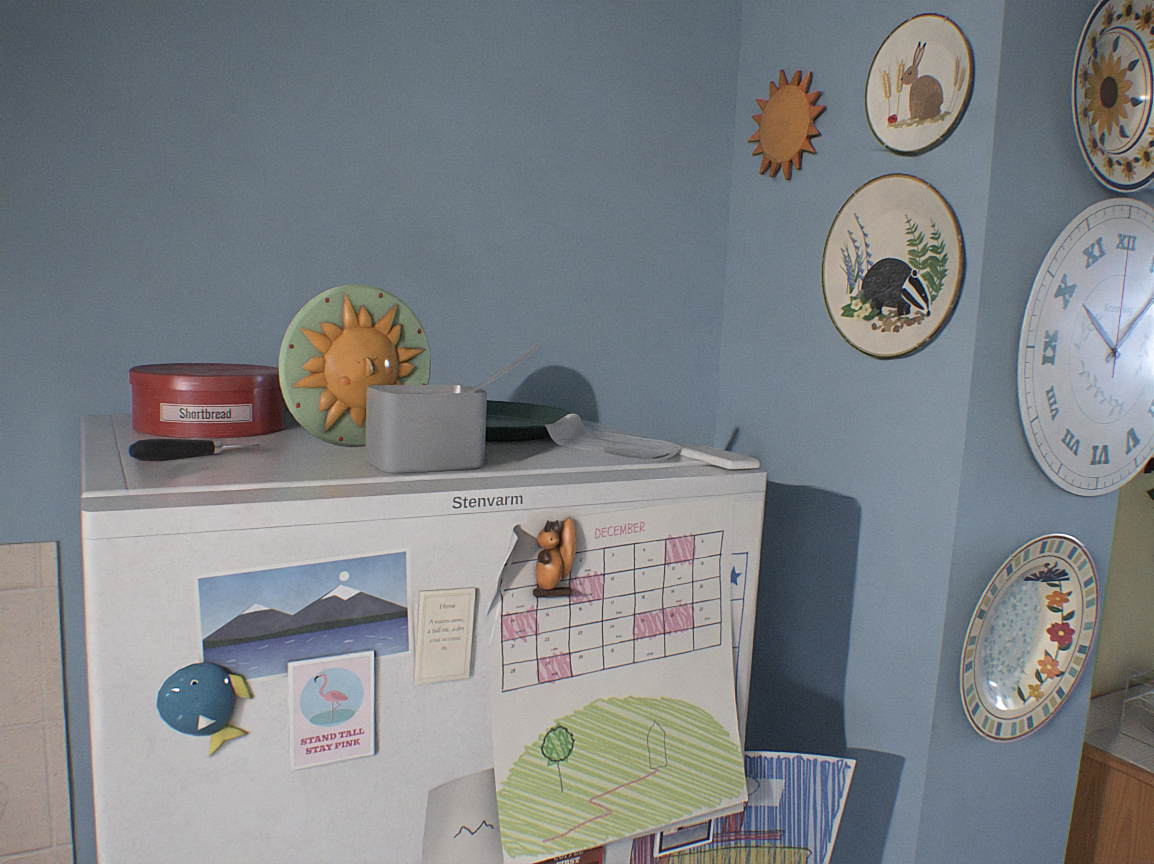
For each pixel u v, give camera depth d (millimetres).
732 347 1719
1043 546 1310
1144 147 1328
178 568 751
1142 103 1340
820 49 1494
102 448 976
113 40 1195
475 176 1468
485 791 924
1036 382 1297
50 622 1253
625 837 993
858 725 1456
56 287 1206
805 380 1548
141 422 1083
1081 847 2035
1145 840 1902
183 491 810
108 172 1217
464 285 1486
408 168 1414
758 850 1118
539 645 929
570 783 948
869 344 1396
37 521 1235
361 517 821
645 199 1625
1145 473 2243
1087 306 1331
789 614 1596
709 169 1682
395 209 1414
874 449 1416
